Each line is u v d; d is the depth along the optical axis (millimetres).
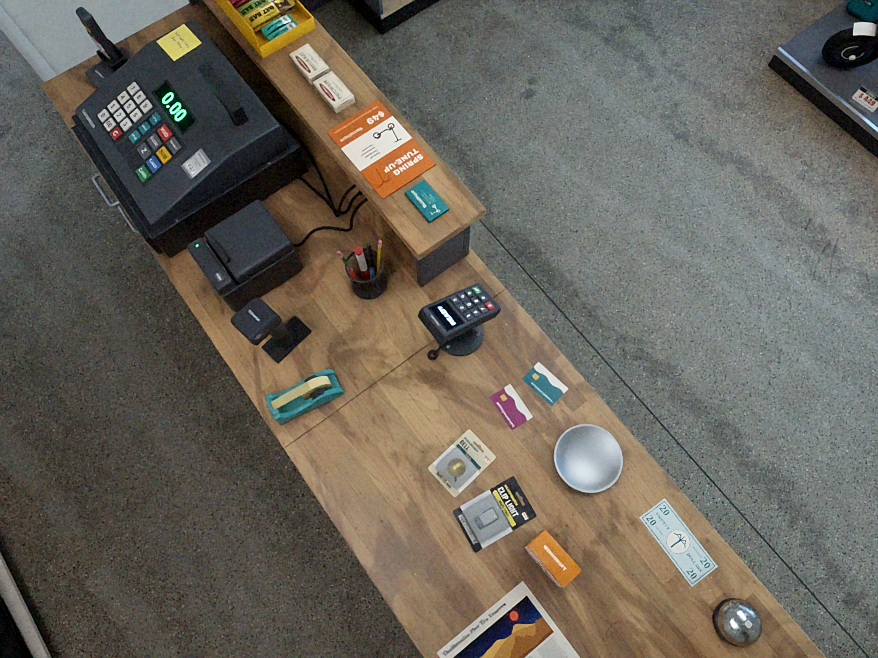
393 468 1352
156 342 2443
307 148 1629
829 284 2462
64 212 2645
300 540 2187
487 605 1259
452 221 1368
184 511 2228
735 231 2548
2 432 2337
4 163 2733
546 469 1345
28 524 2225
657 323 2424
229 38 1756
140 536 2203
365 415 1392
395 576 1280
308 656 2066
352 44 2910
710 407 2311
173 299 2502
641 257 2518
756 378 2344
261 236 1394
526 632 1240
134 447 2308
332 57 1524
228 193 1475
